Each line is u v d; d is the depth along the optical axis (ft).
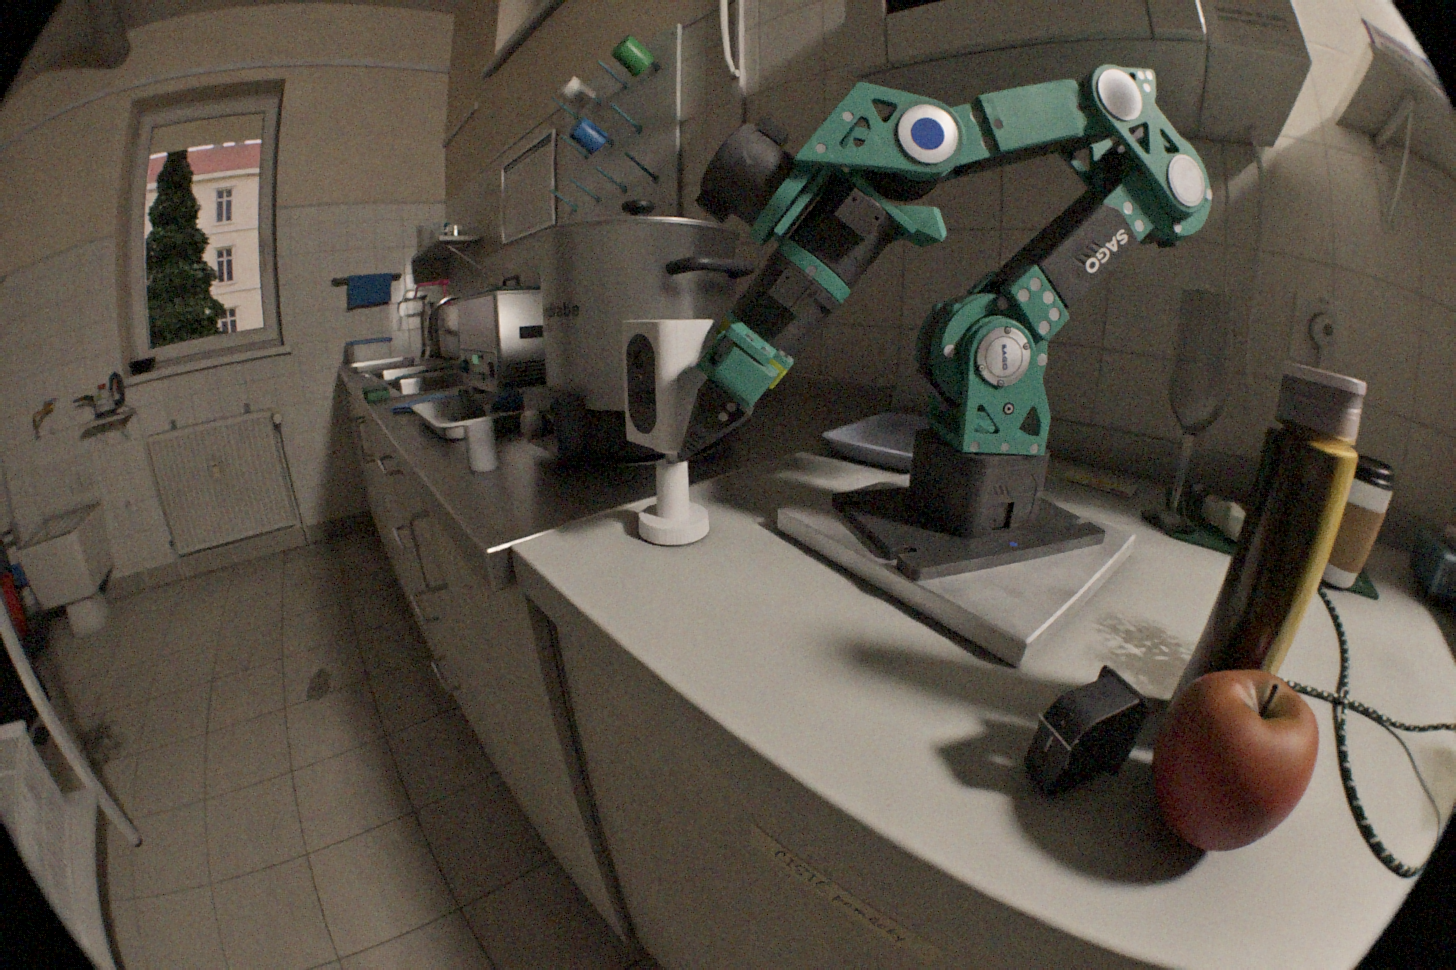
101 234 3.292
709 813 0.932
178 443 4.904
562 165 4.379
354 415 6.230
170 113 3.731
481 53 5.553
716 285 1.732
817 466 1.788
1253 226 1.134
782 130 0.892
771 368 0.857
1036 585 0.863
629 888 1.671
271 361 6.072
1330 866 0.172
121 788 1.791
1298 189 0.933
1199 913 0.249
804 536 1.178
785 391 2.944
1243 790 0.265
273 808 2.511
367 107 5.981
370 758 3.309
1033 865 0.391
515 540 1.198
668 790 1.051
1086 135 0.777
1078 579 0.869
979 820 0.466
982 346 0.900
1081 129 0.756
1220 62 0.682
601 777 1.408
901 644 0.811
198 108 4.109
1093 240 0.830
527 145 4.858
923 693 0.691
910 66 1.282
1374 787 0.213
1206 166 1.201
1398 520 0.782
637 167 3.504
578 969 1.995
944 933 0.522
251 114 4.926
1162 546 1.086
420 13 5.898
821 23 2.189
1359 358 0.899
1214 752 0.310
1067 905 0.332
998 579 0.895
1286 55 0.471
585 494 1.509
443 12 6.145
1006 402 0.932
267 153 5.368
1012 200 1.835
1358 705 0.368
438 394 3.239
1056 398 1.914
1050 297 0.865
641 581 1.025
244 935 1.381
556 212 4.619
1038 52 1.020
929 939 0.545
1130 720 0.453
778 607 0.934
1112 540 1.023
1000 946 0.363
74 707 2.154
